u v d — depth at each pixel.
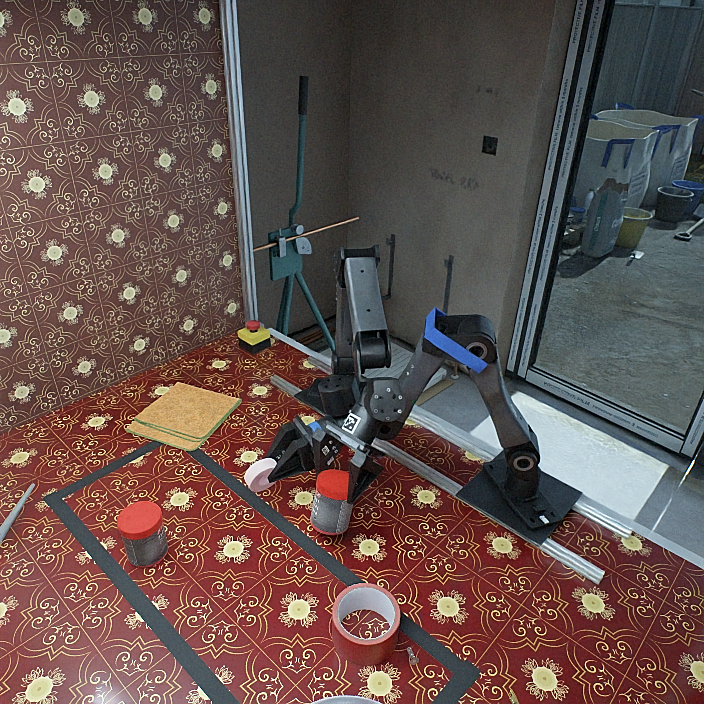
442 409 2.854
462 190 2.713
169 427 1.359
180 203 1.461
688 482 2.446
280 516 1.145
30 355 1.320
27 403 1.358
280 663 0.890
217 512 1.150
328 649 0.911
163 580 1.012
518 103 2.361
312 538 1.100
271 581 1.016
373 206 3.171
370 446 0.993
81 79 1.180
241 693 0.849
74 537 1.088
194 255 1.553
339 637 0.882
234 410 1.435
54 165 1.205
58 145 1.196
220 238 1.595
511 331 2.970
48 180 1.207
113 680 0.860
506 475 1.206
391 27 2.672
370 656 0.875
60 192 1.234
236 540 1.092
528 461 1.081
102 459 1.273
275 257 2.129
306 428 1.114
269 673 0.876
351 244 3.413
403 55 2.680
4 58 1.067
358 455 0.984
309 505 1.171
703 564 1.067
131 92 1.266
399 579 1.025
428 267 3.039
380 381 0.949
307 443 1.081
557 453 2.591
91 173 1.268
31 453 1.284
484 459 1.293
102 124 1.246
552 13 2.138
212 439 1.340
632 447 2.635
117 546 1.073
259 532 1.109
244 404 1.458
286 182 2.936
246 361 1.630
